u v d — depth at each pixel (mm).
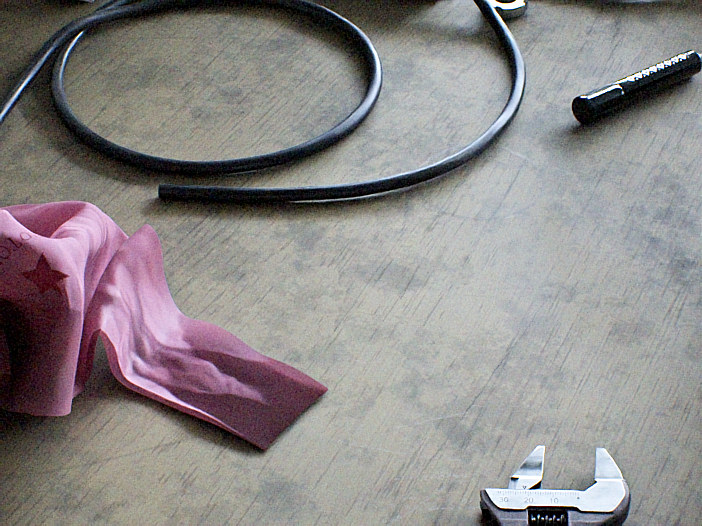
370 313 787
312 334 776
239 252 824
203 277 810
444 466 708
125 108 926
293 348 768
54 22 1000
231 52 970
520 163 879
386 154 888
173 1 1005
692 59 931
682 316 781
